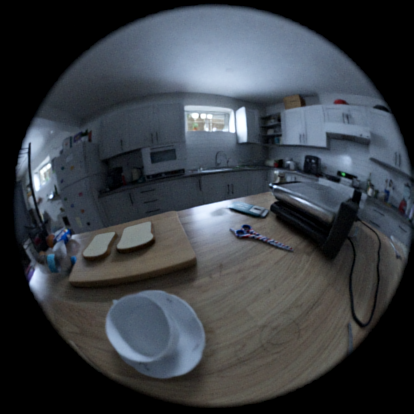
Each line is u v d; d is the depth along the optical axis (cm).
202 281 17.8
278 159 213.3
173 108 124.7
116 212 125.1
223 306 13.2
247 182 190.9
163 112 122.0
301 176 143.2
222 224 34.8
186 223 36.5
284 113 146.0
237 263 21.1
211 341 8.0
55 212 87.1
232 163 229.7
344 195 22.4
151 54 32.4
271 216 36.7
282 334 7.0
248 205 43.9
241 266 20.3
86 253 16.0
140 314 9.3
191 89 133.5
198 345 6.6
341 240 12.5
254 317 10.8
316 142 115.7
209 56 55.1
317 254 18.4
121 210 127.7
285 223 31.9
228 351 6.4
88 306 6.8
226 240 28.0
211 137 193.6
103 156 107.6
